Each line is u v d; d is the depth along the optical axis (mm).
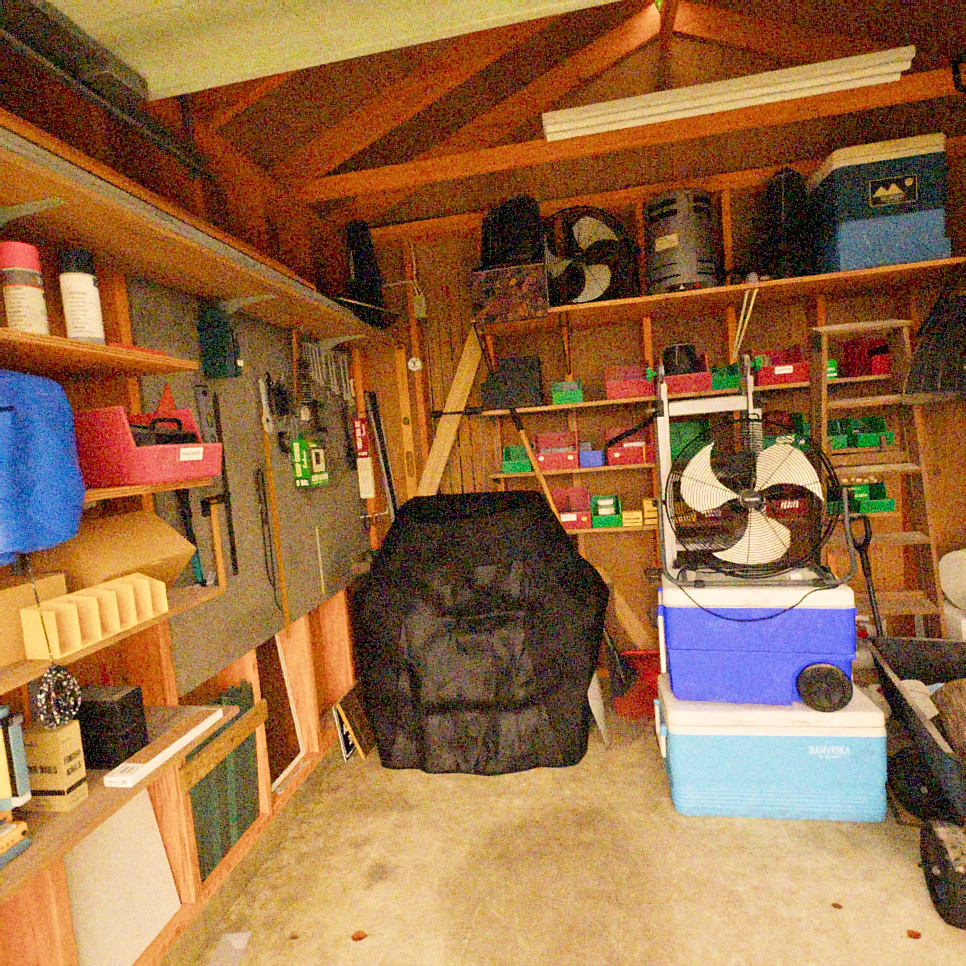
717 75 2875
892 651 2258
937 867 1602
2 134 981
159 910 1612
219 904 1795
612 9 2761
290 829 2215
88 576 1234
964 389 2235
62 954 1277
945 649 2197
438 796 2343
